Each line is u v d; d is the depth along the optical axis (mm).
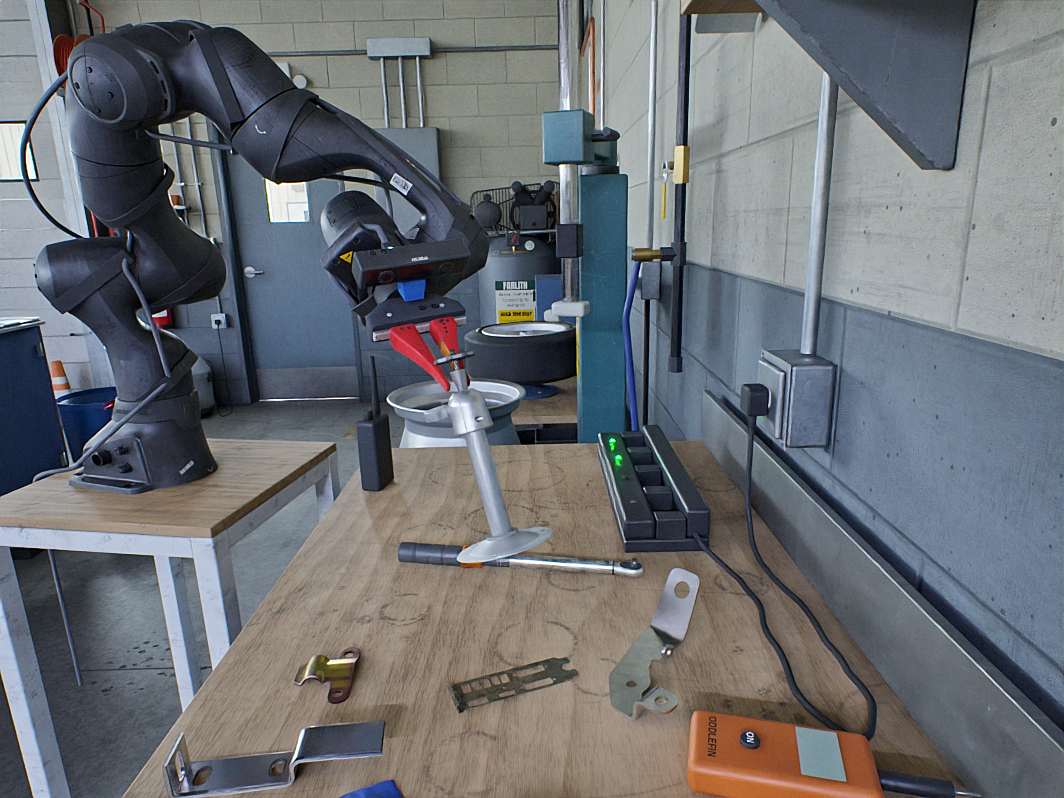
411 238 905
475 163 4888
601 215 1652
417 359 736
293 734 590
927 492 616
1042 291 471
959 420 567
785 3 531
